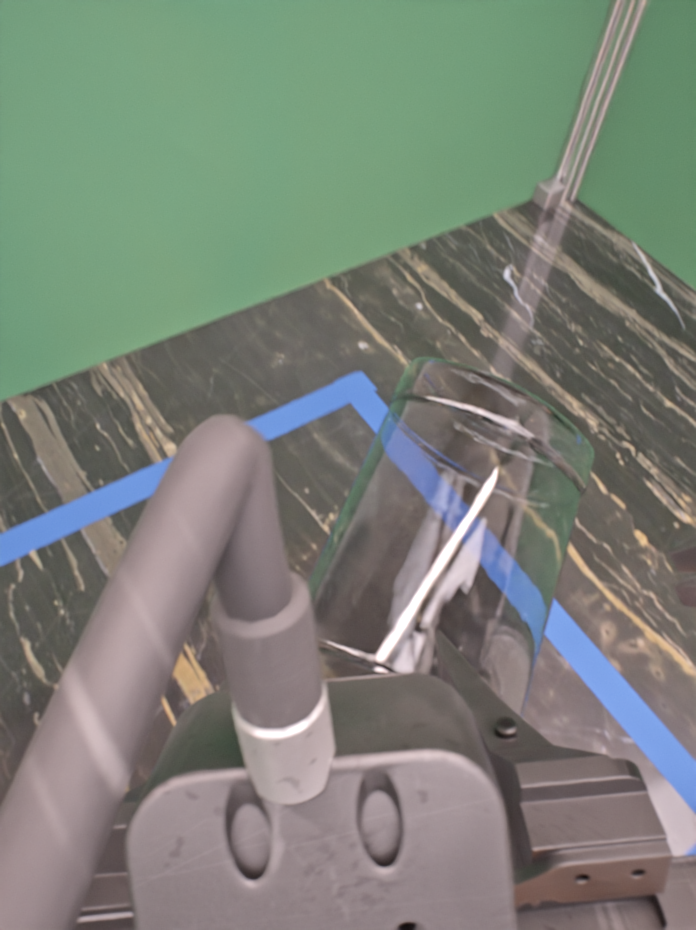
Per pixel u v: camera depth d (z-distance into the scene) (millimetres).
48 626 613
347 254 881
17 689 581
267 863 92
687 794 569
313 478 717
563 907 170
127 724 53
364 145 774
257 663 76
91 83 574
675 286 924
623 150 926
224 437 65
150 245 713
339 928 91
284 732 82
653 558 691
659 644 641
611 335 864
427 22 709
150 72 593
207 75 622
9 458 707
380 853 92
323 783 89
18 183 597
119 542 663
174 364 791
